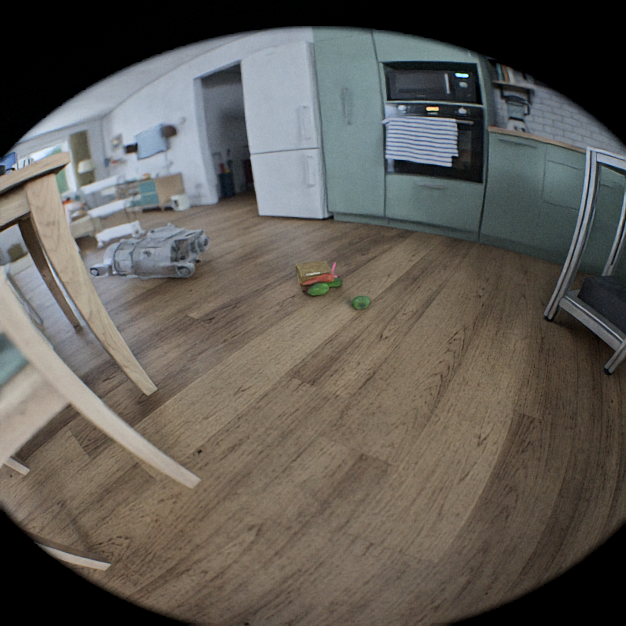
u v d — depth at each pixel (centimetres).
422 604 26.1
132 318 110.1
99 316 54.3
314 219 217.1
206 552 38.4
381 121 130.6
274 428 65.5
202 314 108.5
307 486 52.6
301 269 114.7
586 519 32.5
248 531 43.5
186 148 287.0
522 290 113.7
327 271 115.8
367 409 68.9
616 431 50.0
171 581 30.5
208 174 310.1
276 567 36.5
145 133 286.1
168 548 37.9
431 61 79.5
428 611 24.0
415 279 123.2
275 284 124.9
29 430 24.6
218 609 25.7
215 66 168.8
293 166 181.2
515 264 138.0
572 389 65.9
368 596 29.7
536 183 112.3
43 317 120.7
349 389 74.7
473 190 137.5
